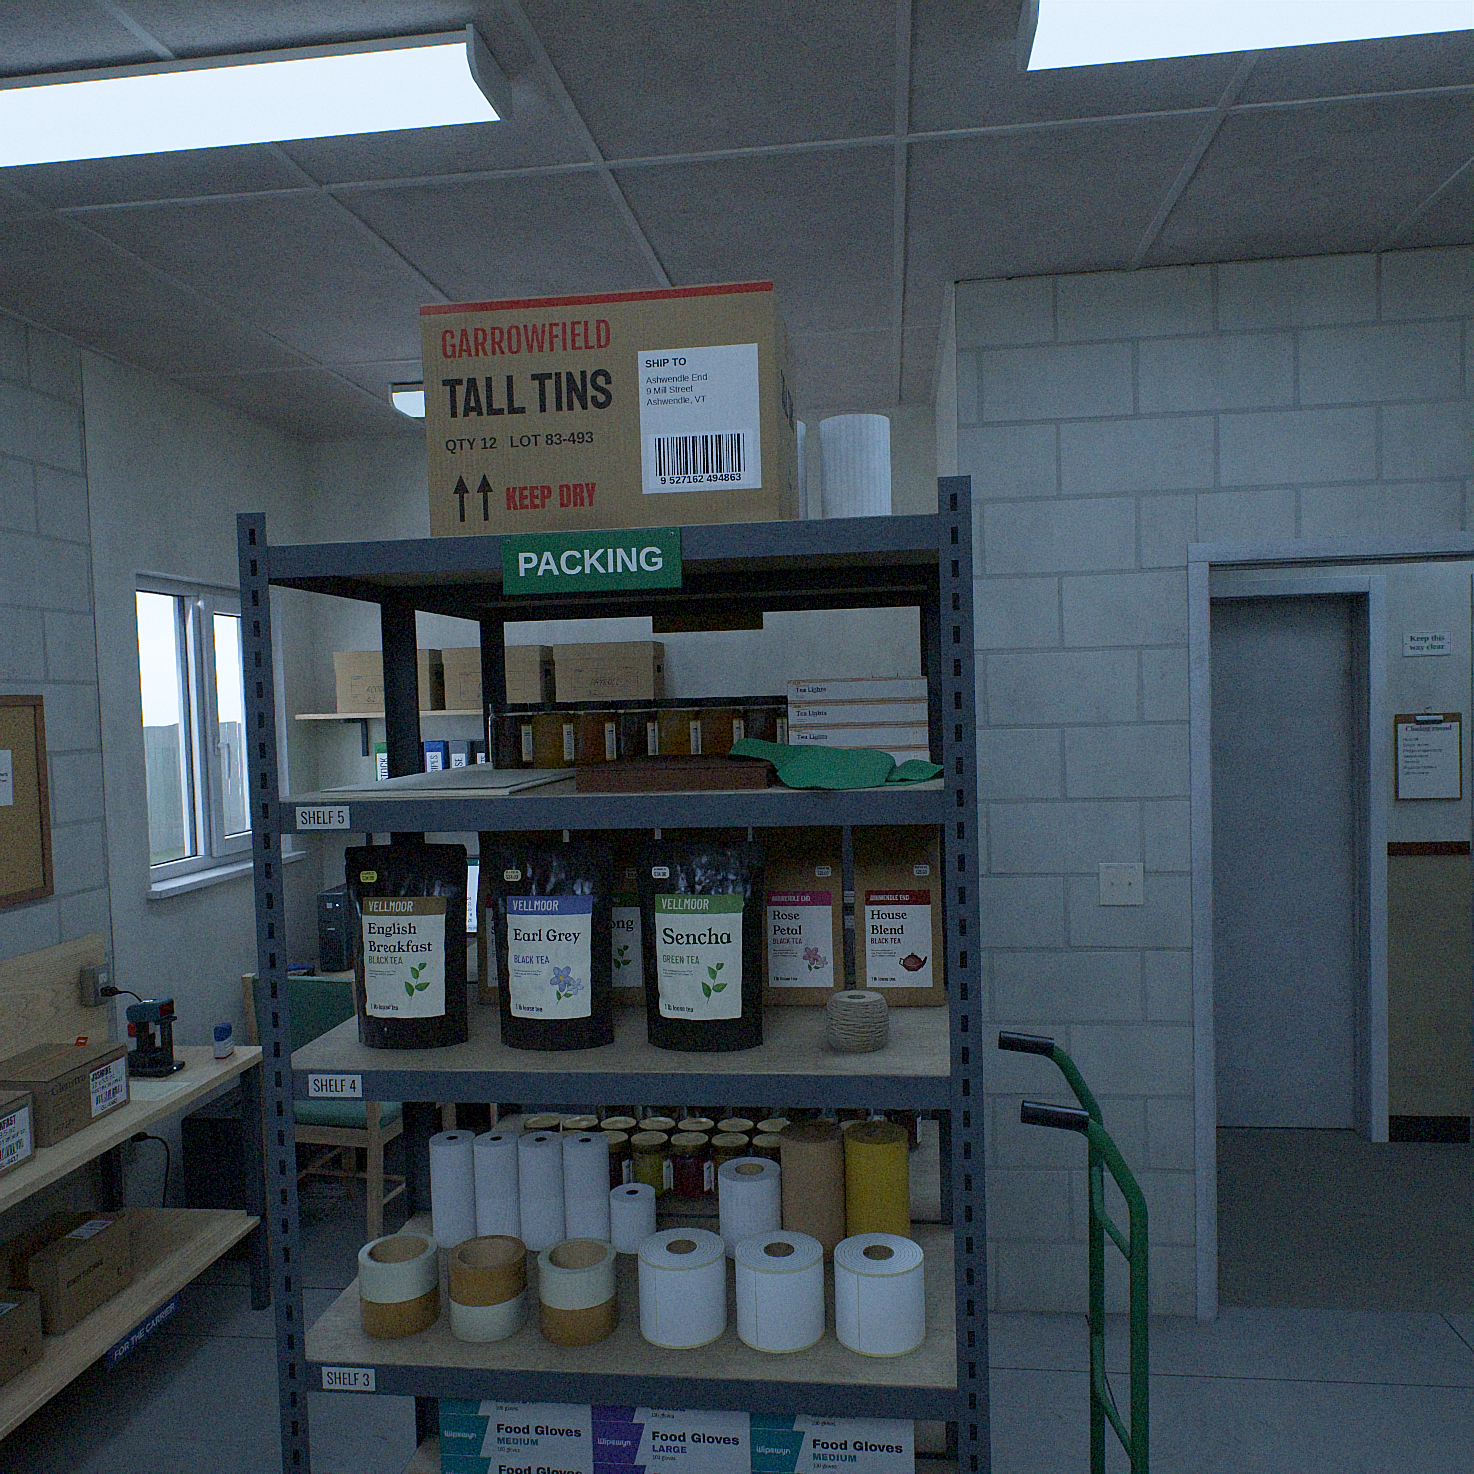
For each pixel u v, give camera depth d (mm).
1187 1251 3239
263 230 2717
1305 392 3093
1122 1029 3232
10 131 2069
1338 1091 4570
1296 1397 2874
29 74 2032
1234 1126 4647
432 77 1943
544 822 1448
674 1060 1489
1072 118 2299
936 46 2028
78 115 2026
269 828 1491
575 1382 1479
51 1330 2796
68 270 2927
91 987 3398
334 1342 1562
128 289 3068
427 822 1467
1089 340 3156
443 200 2589
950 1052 1398
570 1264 1619
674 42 1992
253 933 4379
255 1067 3419
